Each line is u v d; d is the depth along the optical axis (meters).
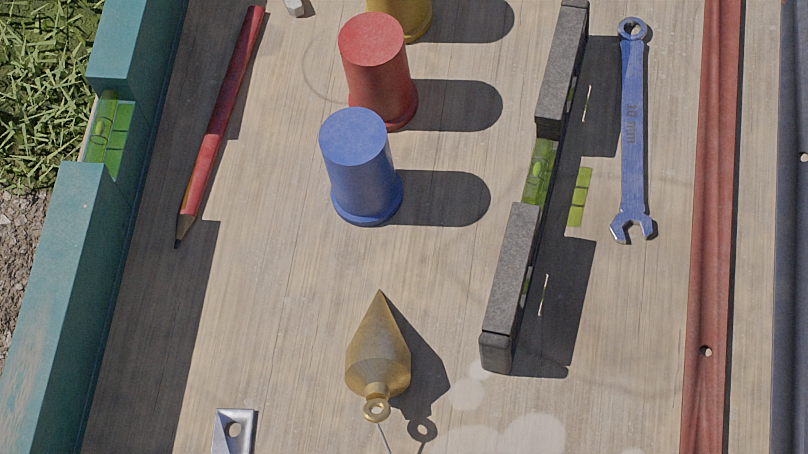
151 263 0.810
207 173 0.828
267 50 0.872
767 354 0.745
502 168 0.815
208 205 0.824
